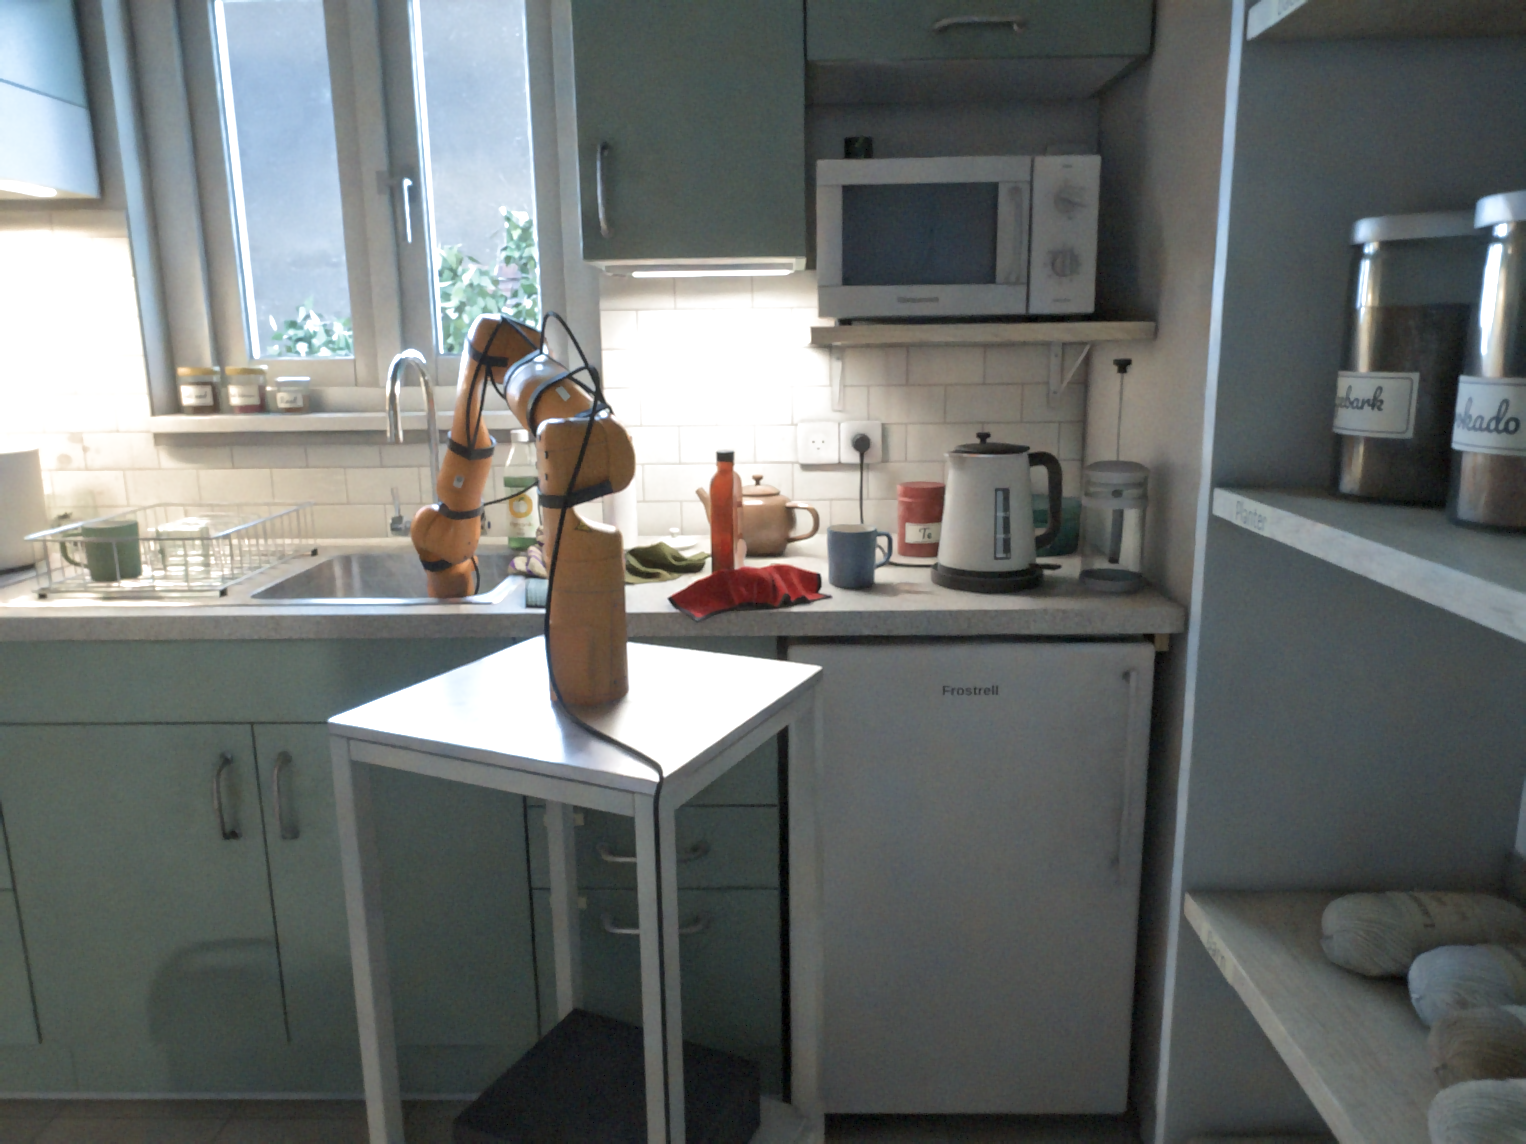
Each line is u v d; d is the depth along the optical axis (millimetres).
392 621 1618
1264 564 805
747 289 2102
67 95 1989
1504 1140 533
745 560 1973
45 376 2164
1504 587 471
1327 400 779
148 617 1624
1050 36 1708
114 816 1736
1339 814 844
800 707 1363
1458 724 827
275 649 1673
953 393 2135
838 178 1701
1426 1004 679
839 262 1728
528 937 1765
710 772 1155
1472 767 834
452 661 1671
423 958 1777
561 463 1216
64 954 1789
